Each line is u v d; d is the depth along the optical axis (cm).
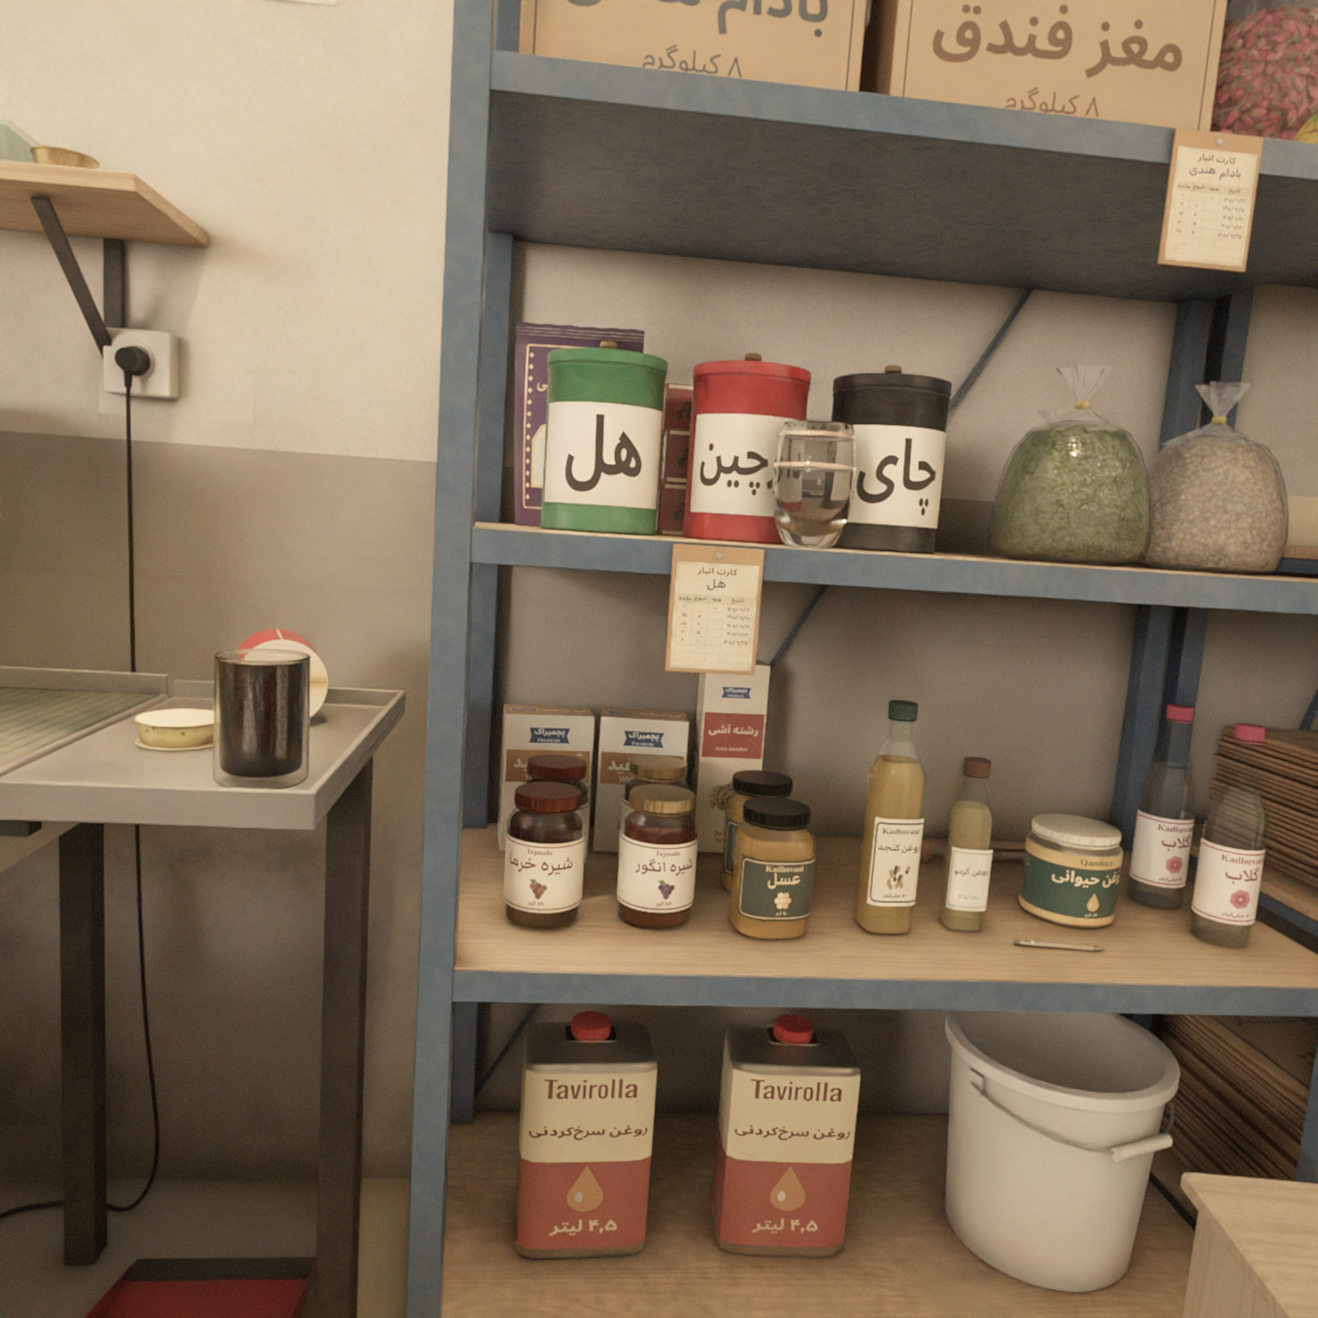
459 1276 121.5
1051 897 123.1
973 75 102.0
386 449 141.2
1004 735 155.9
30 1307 127.5
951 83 102.0
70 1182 133.1
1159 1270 130.5
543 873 109.7
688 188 112.3
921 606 151.7
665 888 112.4
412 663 145.7
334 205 136.2
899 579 99.3
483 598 141.5
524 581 145.6
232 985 149.9
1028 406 149.0
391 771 147.6
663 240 133.5
